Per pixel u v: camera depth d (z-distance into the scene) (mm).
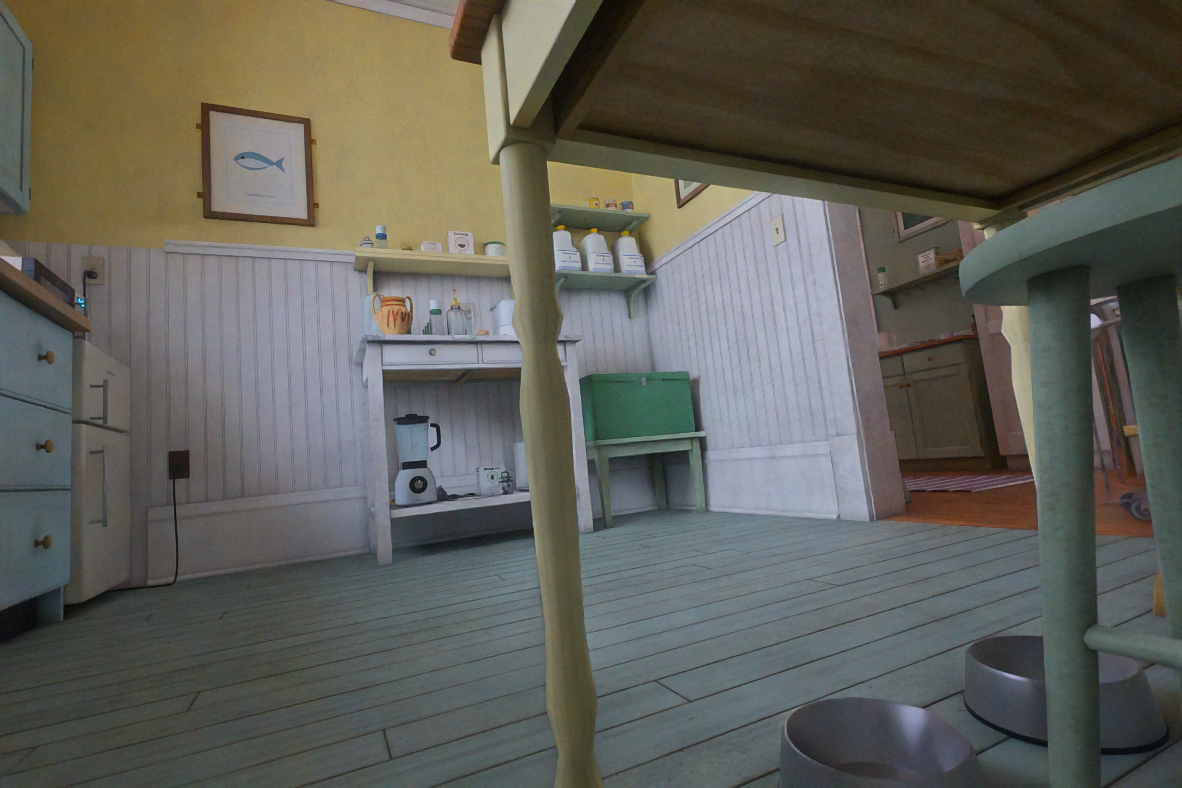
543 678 861
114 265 2342
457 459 2810
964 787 434
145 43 2510
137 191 2415
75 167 2337
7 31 2105
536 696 797
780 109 548
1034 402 417
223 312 2481
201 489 2353
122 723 848
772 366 2483
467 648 1041
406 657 1026
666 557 1737
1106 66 530
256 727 786
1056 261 382
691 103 524
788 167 648
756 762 579
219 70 2620
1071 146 684
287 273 2612
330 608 1491
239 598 1758
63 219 2294
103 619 1641
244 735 764
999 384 3454
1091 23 469
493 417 2918
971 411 3614
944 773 434
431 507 2233
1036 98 573
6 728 873
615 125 547
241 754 709
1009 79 536
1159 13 465
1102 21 468
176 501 2312
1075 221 339
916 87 534
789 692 731
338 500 2543
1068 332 399
